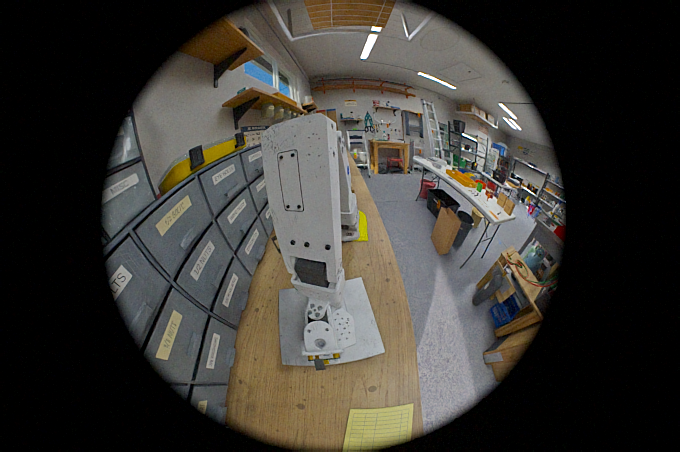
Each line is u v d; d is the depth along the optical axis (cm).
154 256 5.1
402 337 15.7
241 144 27.5
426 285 102.4
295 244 11.9
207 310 12.1
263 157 9.1
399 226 175.2
